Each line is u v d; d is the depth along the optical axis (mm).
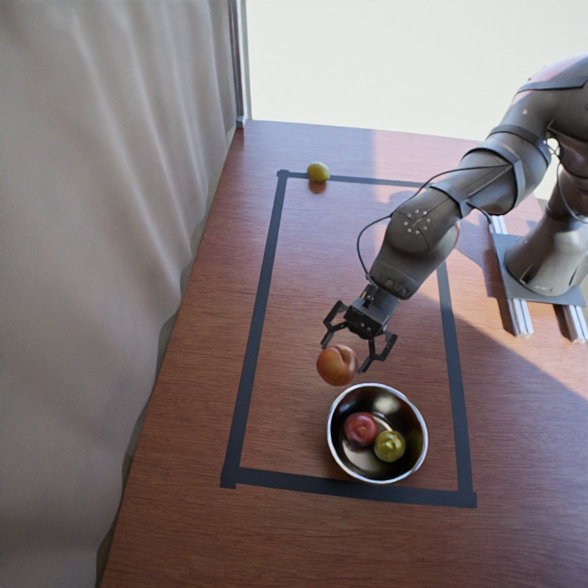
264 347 1157
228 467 971
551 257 1142
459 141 1754
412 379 1111
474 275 1324
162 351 1254
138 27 803
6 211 488
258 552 868
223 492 939
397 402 989
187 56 1138
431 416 1053
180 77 1106
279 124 1787
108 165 747
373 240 1403
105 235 806
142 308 1032
